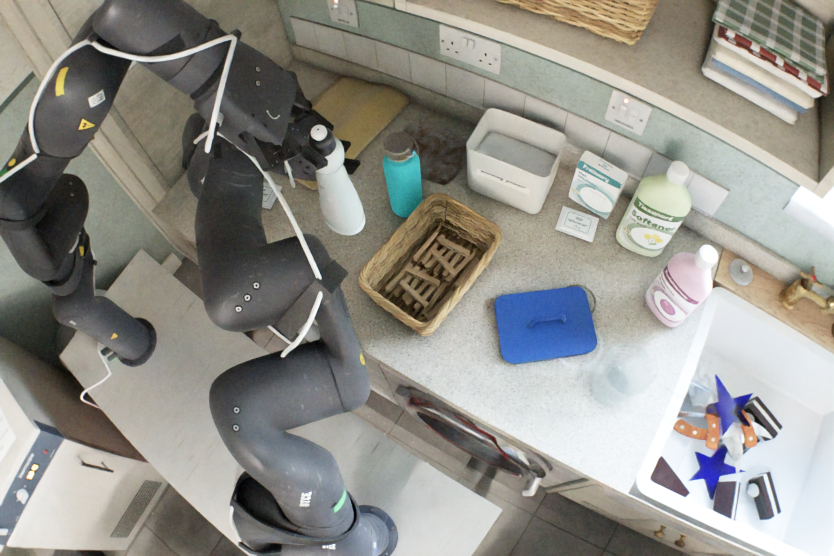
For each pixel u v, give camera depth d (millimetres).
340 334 511
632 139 986
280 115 513
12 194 490
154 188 1323
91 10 763
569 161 1136
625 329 971
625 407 901
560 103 1027
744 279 991
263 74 497
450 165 1168
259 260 499
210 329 1114
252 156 528
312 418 513
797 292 905
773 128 491
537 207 1071
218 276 488
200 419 1018
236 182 580
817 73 416
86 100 380
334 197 668
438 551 877
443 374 957
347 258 1080
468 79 1115
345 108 1252
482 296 1024
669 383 913
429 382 951
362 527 648
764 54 445
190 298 1153
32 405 1099
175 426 1011
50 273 603
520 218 1100
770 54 442
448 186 1148
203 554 1589
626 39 542
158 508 1670
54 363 1657
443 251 1051
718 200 956
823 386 970
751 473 1013
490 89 1103
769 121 496
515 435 895
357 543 625
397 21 1080
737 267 1005
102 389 1054
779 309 959
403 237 1017
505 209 1112
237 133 490
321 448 543
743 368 1137
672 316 924
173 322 1126
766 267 990
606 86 916
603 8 518
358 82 1300
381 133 1232
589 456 865
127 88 953
